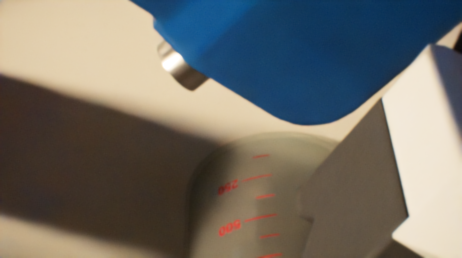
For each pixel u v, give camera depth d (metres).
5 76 0.608
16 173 0.658
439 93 0.072
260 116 0.640
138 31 0.594
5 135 0.637
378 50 0.309
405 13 0.301
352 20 0.301
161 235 0.702
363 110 0.642
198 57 0.307
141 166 0.660
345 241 0.072
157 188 0.673
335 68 0.312
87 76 0.612
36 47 0.596
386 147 0.075
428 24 0.304
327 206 0.077
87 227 0.693
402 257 0.069
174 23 0.305
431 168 0.068
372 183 0.073
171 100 0.627
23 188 0.666
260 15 0.298
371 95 0.320
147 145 0.649
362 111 0.642
